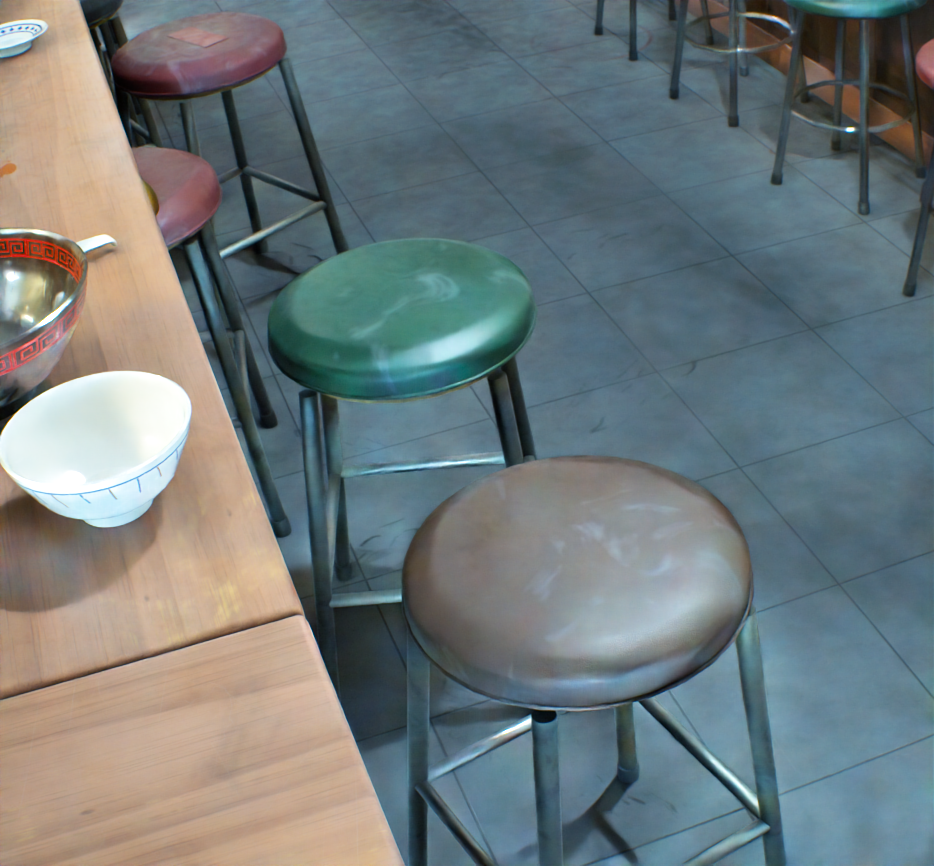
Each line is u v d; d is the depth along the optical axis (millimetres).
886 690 1820
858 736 1763
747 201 2937
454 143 3306
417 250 1744
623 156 3163
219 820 711
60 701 790
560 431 2353
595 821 1704
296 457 2370
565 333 2593
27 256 1088
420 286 1670
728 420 2331
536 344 2573
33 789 738
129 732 766
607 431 2340
